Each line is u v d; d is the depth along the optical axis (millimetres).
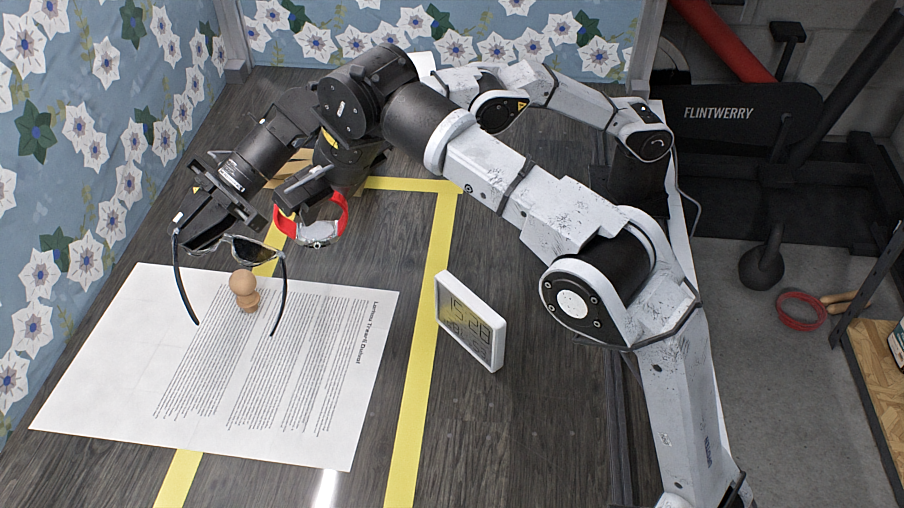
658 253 540
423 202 1194
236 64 1440
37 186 899
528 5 1353
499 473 846
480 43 1420
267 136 856
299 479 840
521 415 902
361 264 1091
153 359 963
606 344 520
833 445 1696
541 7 1354
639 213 541
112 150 1060
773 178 2121
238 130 1340
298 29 1437
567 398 920
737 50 2007
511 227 1150
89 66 991
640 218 538
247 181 857
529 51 1423
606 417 900
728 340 1918
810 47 2351
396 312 1023
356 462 856
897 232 1620
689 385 530
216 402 915
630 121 1034
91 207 1017
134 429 888
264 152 856
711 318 1972
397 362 960
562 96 963
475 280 1067
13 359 877
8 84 837
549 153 1290
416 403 914
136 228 1143
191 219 868
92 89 1001
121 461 857
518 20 1377
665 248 541
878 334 1807
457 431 885
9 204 851
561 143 1311
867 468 1655
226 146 1304
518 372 948
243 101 1409
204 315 1018
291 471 848
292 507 816
